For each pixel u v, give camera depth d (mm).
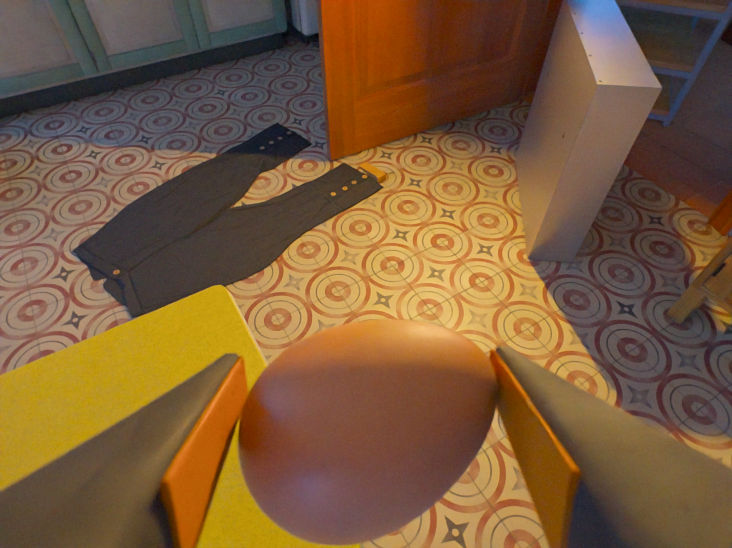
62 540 54
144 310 1382
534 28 1897
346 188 1736
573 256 1492
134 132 1983
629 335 1340
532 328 1354
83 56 1994
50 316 1374
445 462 85
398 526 88
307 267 1500
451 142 1949
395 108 1830
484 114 2088
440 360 89
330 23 1473
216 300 475
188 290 1425
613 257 1534
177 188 1732
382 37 1599
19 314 1378
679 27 2076
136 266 1491
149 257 1511
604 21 1294
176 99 2156
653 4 1749
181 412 81
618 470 64
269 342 1319
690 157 1886
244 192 1726
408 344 90
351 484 80
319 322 1364
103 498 61
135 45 2075
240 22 2243
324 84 1626
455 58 1812
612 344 1321
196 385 91
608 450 68
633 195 1735
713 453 1127
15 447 379
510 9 1781
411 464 82
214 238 1563
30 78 1948
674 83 2268
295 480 82
